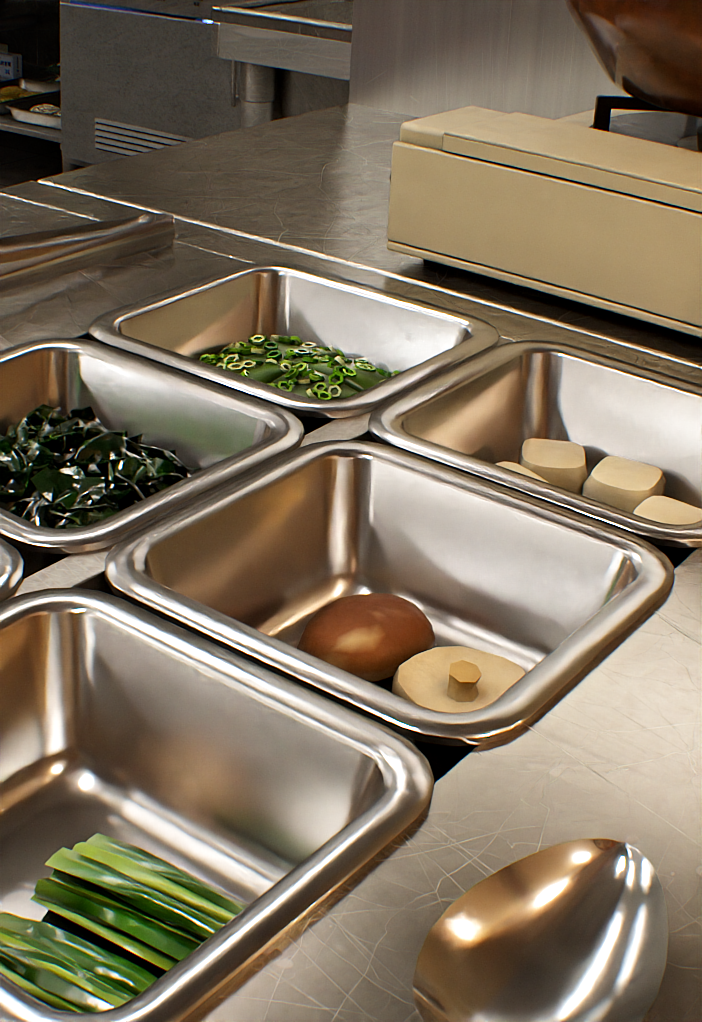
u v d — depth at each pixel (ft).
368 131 3.806
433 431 2.197
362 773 1.413
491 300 2.627
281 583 1.959
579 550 1.828
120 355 2.274
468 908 1.177
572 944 1.174
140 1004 1.092
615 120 3.131
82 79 10.824
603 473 2.233
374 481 1.998
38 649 1.609
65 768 1.650
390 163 3.502
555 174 2.491
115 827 1.591
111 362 2.257
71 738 1.655
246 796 1.521
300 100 5.358
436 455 2.001
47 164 13.180
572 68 3.653
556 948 1.171
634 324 2.557
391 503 1.989
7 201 3.083
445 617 1.970
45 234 2.683
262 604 1.934
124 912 1.408
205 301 2.583
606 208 2.454
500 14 3.720
